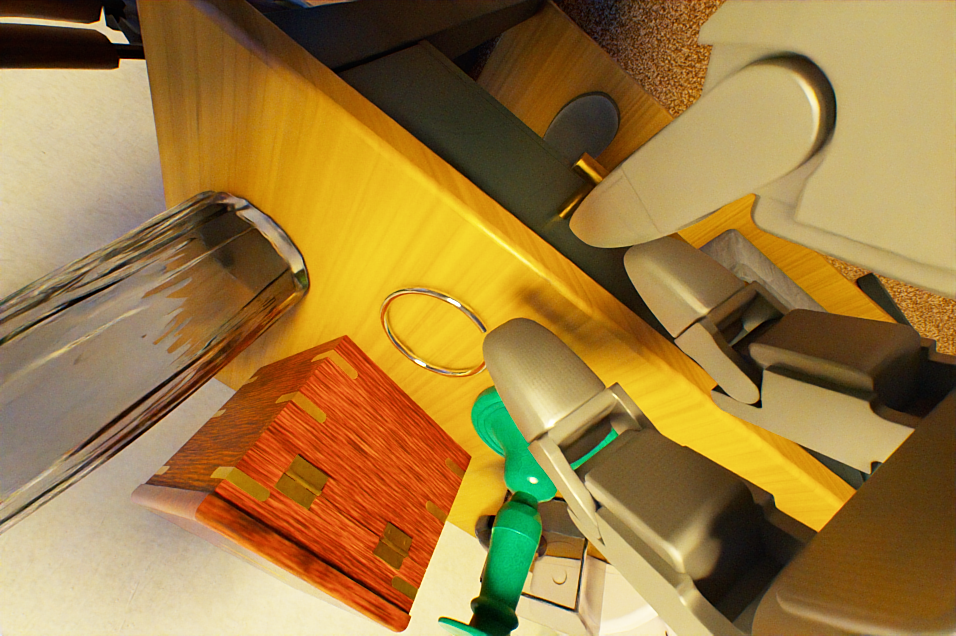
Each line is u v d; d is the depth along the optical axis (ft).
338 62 0.668
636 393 0.673
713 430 0.667
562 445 0.309
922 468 0.167
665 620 0.248
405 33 0.851
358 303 0.779
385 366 0.908
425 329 0.759
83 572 1.069
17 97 1.593
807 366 0.289
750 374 0.332
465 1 1.169
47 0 0.517
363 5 0.815
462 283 0.642
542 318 0.631
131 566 1.116
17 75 1.637
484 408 0.827
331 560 0.726
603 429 0.340
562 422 0.301
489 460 1.051
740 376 0.337
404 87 0.737
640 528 0.226
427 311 0.721
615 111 1.987
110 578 1.087
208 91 0.561
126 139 1.735
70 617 1.023
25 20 1.775
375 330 0.822
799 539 0.214
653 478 0.246
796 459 0.683
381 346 0.856
